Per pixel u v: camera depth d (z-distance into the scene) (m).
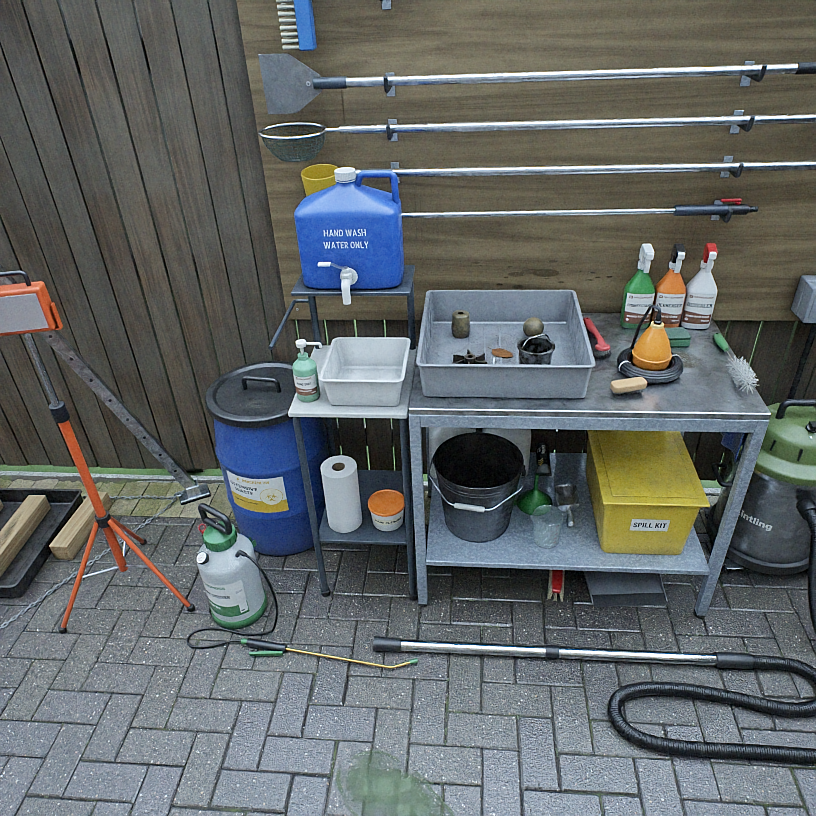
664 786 1.733
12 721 1.955
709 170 1.849
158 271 2.286
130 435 2.715
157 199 2.142
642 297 2.017
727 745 1.776
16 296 1.671
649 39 1.755
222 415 2.117
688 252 2.068
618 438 2.186
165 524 2.608
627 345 2.002
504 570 2.347
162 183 2.111
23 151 2.089
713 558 2.003
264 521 2.328
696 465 2.564
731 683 1.962
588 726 1.873
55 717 1.960
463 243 2.112
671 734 1.845
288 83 1.821
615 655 2.012
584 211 1.953
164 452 2.552
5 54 1.931
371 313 2.279
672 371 1.811
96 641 2.173
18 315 1.698
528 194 2.008
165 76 1.929
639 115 1.860
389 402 1.832
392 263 1.806
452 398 1.809
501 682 1.998
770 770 1.755
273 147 1.880
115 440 2.737
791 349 2.254
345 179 1.734
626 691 1.913
